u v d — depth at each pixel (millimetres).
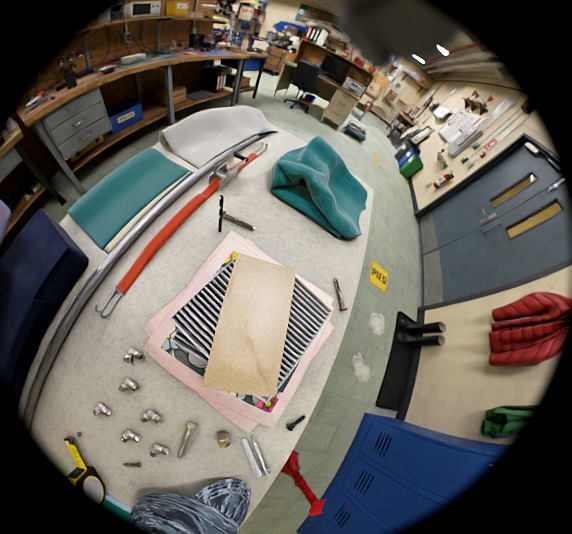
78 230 252
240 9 2700
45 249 155
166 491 122
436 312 1289
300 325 275
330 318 368
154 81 1150
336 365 1054
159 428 185
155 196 344
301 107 2679
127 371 207
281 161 405
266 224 409
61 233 190
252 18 3369
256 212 414
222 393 239
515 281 615
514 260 703
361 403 982
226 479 166
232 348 227
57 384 134
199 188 391
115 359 207
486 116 1071
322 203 417
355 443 803
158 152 373
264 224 408
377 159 2740
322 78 1896
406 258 1784
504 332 508
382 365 1156
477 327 816
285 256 392
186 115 1599
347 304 396
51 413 98
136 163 334
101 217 280
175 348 245
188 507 91
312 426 836
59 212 770
